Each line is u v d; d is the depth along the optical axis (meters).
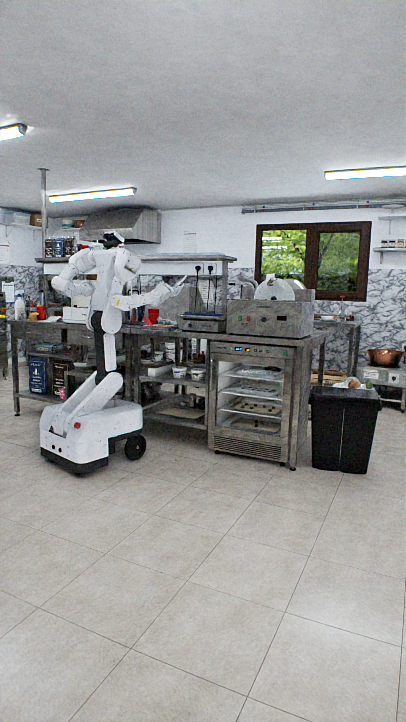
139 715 1.237
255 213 5.666
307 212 5.387
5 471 2.916
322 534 2.250
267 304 2.977
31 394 4.113
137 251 6.492
